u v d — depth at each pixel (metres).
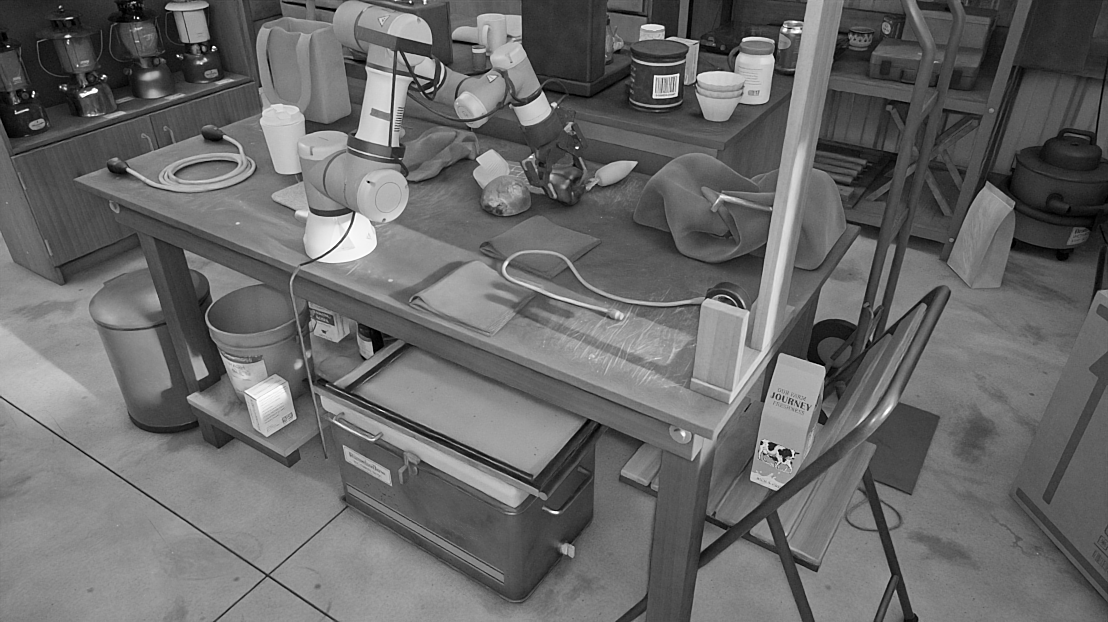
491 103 1.377
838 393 1.533
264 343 1.889
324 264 1.404
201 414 2.040
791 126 0.969
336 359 2.174
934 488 2.037
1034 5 2.758
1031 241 3.009
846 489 1.428
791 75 2.010
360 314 1.426
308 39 1.878
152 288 2.108
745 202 1.097
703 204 1.416
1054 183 2.869
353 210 1.301
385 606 1.743
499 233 1.502
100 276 2.948
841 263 3.018
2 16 2.759
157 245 1.825
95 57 2.847
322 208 1.370
